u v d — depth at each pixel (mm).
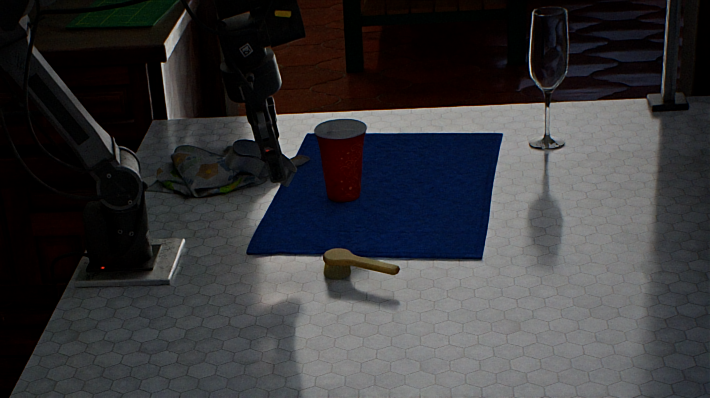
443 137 2207
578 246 1811
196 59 2802
